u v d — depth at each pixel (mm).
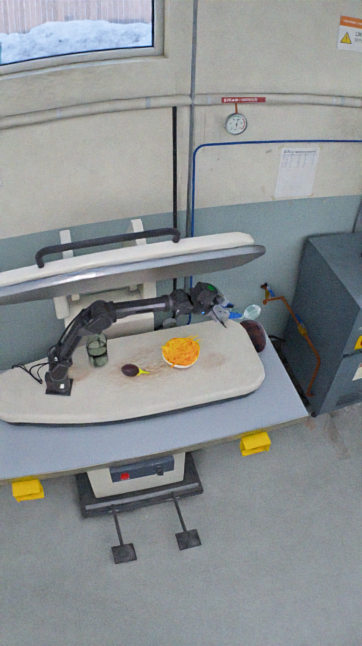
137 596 1952
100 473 2088
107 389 1727
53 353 1632
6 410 1638
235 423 1841
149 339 1913
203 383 1756
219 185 2114
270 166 2104
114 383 1748
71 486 2392
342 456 2535
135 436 1791
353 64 1784
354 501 2317
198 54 1630
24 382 1736
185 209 2162
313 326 2519
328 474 2453
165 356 1770
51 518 2243
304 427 2691
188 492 2331
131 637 1786
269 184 2177
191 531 2081
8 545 2103
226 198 2176
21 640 1717
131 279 1645
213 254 1495
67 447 1742
